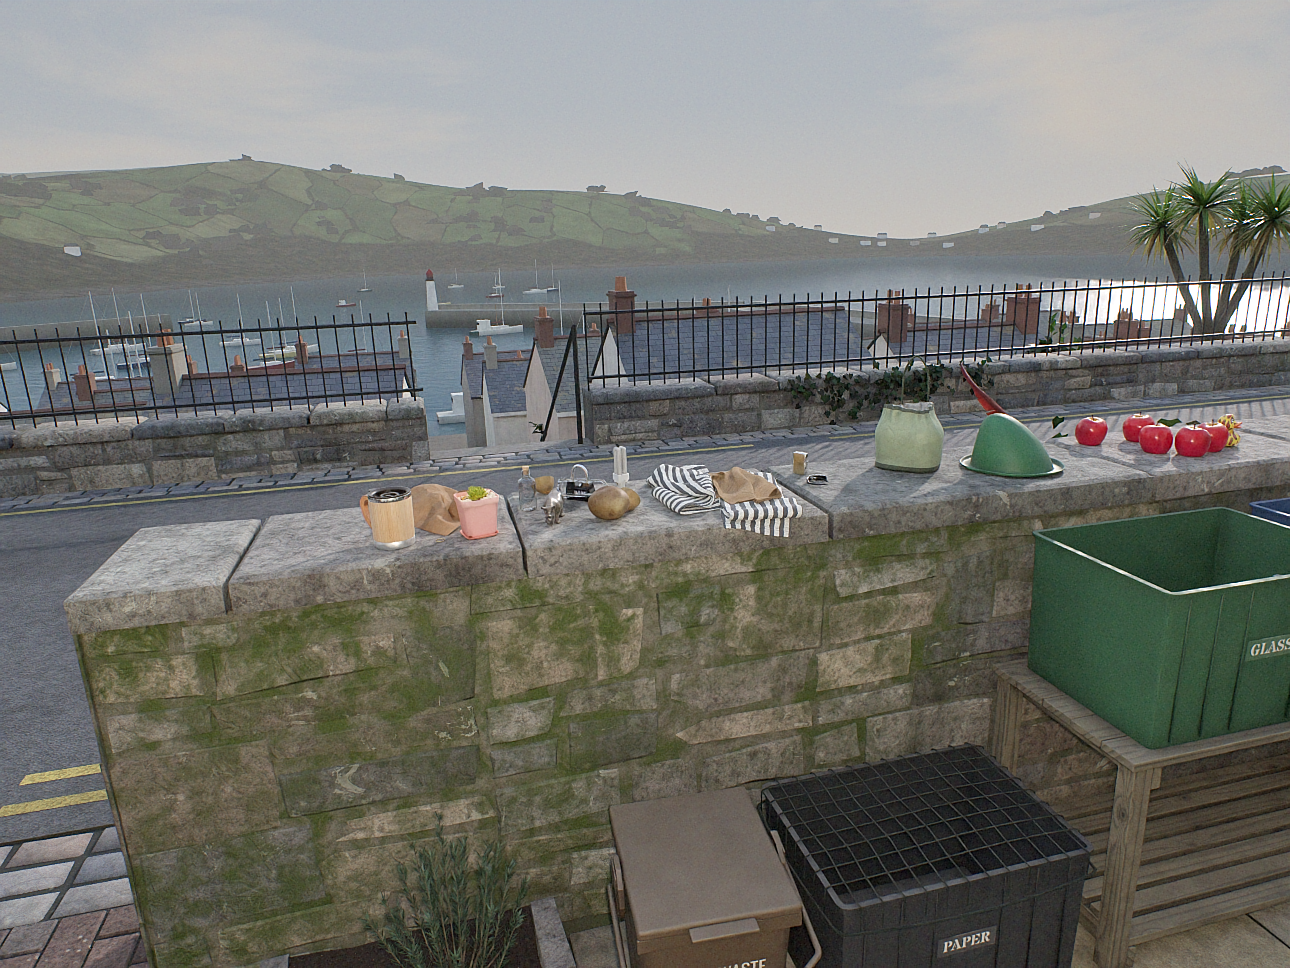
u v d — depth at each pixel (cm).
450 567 166.3
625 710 186.9
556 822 189.4
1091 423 233.1
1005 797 193.1
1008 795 192.0
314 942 181.1
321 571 160.2
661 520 181.7
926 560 197.5
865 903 155.7
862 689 202.3
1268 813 215.4
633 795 192.6
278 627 162.4
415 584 165.3
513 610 174.2
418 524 182.7
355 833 177.3
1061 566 186.9
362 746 172.2
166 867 168.4
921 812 203.9
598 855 193.8
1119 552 202.0
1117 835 172.2
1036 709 217.4
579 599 177.1
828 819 197.1
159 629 156.9
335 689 168.3
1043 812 180.8
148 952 172.0
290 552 169.2
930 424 210.1
